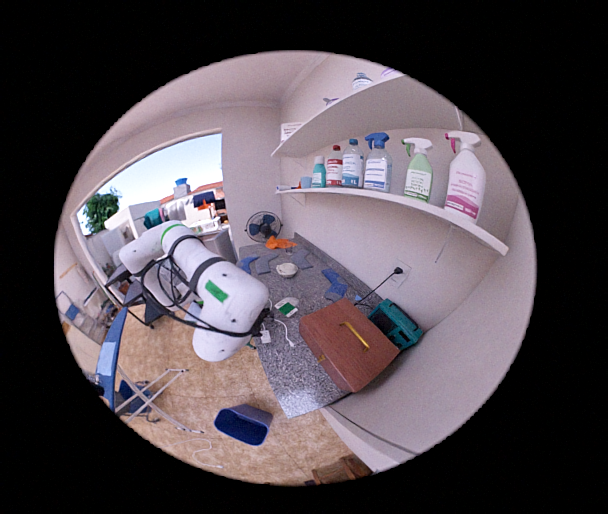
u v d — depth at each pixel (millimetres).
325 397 215
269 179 1195
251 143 793
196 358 816
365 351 245
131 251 162
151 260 253
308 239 1071
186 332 1061
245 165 971
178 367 635
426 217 233
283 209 1433
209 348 152
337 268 755
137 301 1201
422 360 134
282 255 966
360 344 275
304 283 694
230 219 1327
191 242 236
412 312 347
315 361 338
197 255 205
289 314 511
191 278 177
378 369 197
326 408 178
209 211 4697
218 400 476
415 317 331
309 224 978
